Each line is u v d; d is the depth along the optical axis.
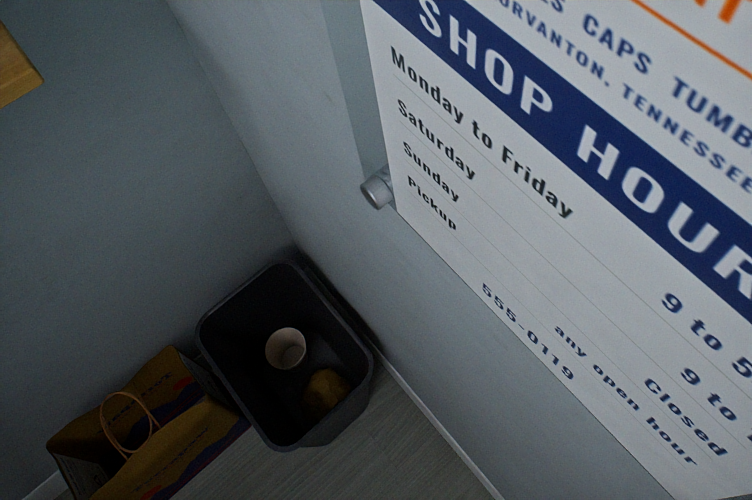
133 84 0.865
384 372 1.554
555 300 0.289
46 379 1.145
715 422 0.236
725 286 0.178
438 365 0.907
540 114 0.199
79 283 1.044
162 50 0.863
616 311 0.245
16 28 0.705
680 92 0.145
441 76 0.239
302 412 1.463
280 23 0.477
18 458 1.242
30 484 1.334
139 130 0.925
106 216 0.989
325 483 1.434
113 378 1.298
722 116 0.139
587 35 0.158
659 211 0.181
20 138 0.796
